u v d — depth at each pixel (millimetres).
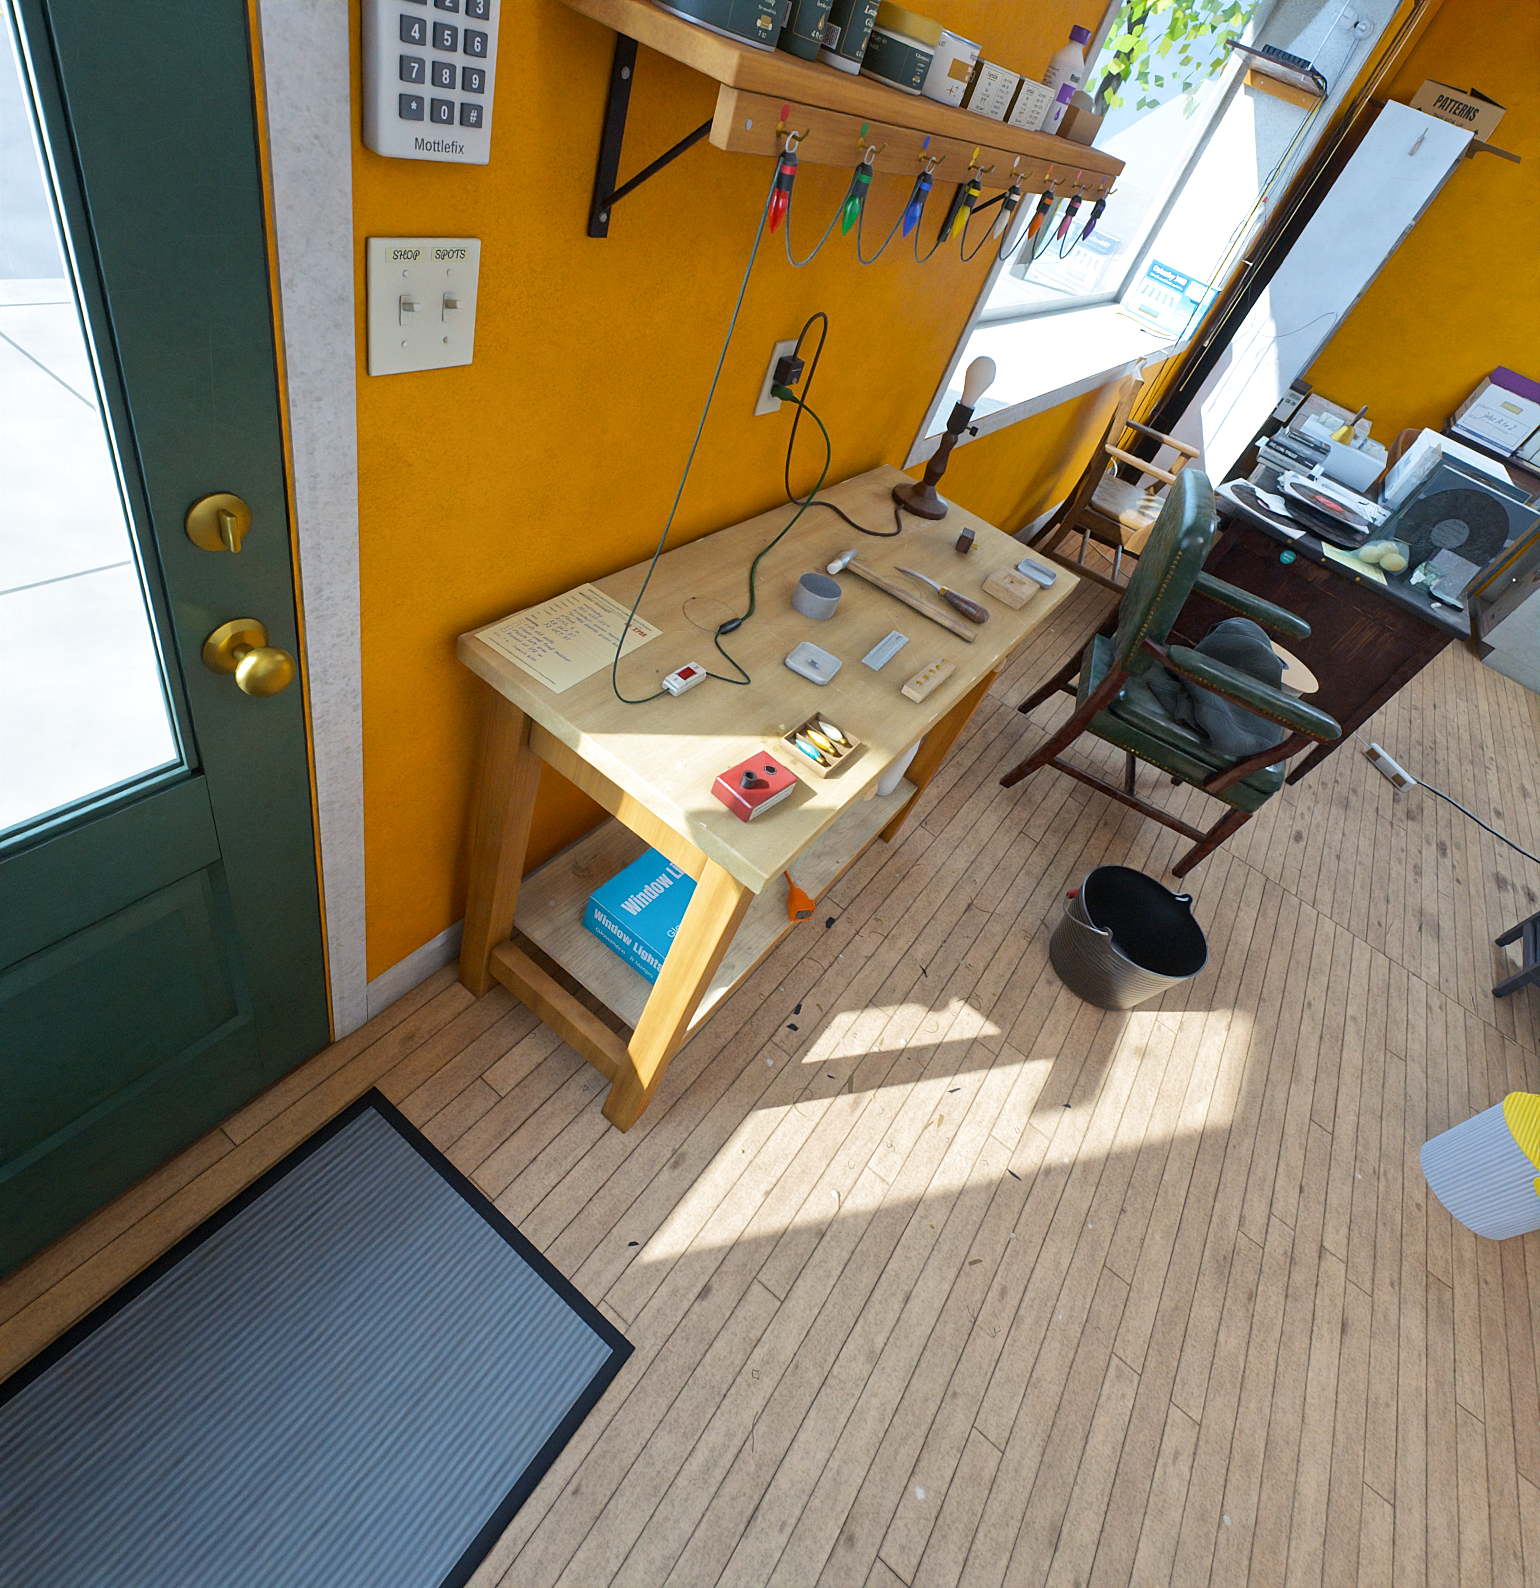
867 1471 1300
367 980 1463
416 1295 1278
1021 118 1106
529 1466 1182
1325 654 2925
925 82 922
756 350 1244
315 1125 1400
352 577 885
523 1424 1211
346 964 1360
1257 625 2390
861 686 1252
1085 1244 1662
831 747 1106
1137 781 2876
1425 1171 2052
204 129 563
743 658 1210
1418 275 4873
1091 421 3613
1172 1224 1750
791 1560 1201
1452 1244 1933
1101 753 2931
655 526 1316
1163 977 1925
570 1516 1163
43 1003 916
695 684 1130
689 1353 1336
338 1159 1371
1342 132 4303
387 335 752
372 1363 1208
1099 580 3555
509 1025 1617
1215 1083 2050
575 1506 1172
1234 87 3831
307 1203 1317
